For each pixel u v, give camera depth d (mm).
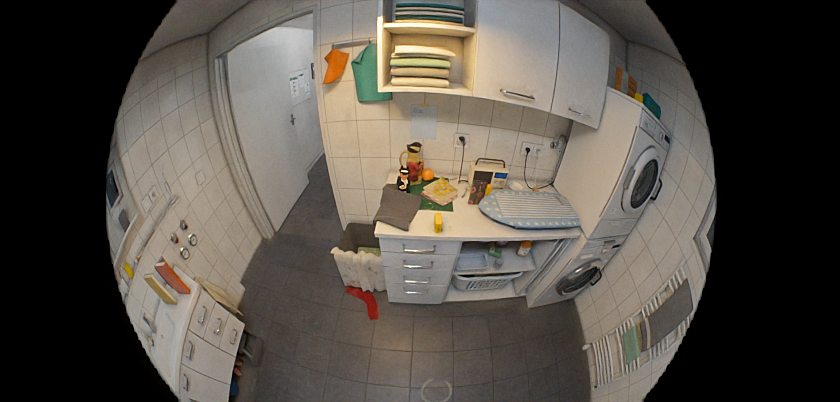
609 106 615
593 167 838
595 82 588
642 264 643
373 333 1336
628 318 578
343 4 710
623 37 438
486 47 623
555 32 501
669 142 369
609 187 704
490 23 552
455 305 1538
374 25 812
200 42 517
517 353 1131
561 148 1167
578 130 947
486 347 1219
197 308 532
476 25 584
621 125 555
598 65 523
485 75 700
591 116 708
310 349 1152
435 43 861
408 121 1167
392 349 1240
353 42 868
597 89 607
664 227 467
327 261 1845
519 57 624
